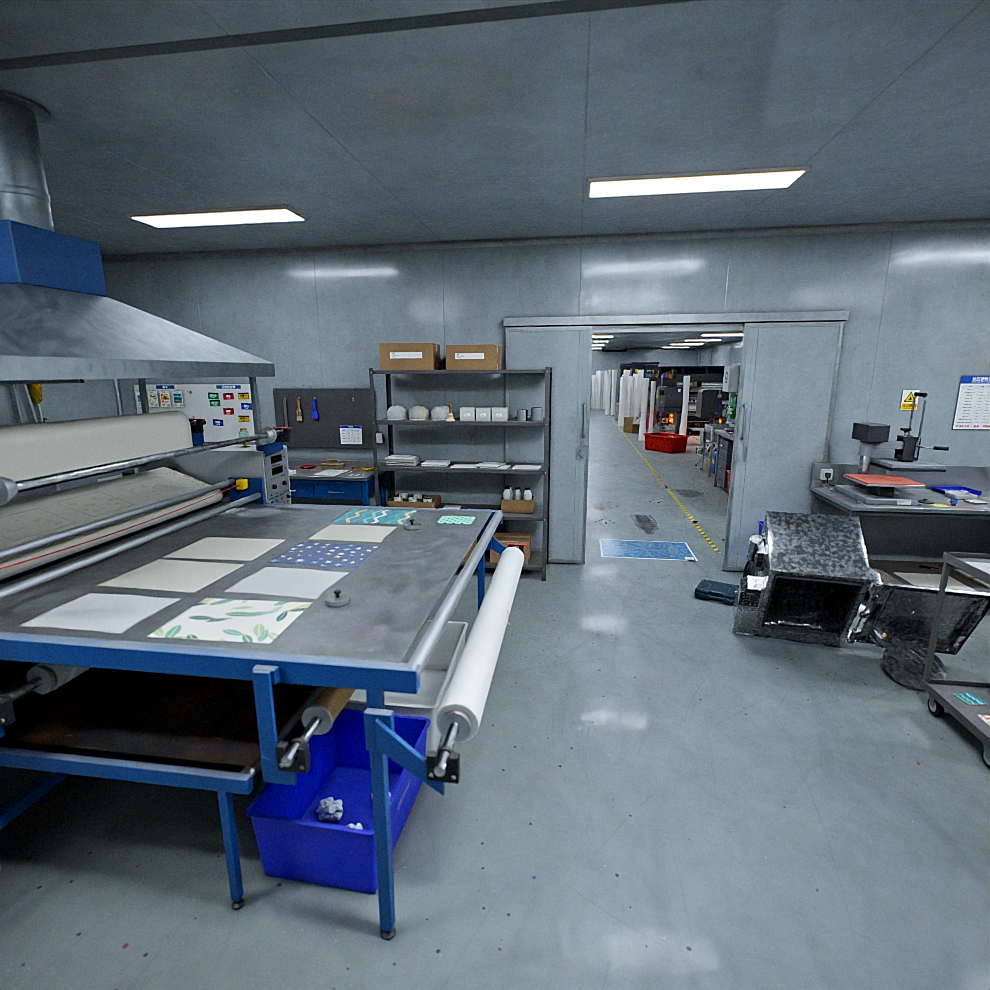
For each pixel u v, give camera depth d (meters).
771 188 3.413
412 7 1.736
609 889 1.951
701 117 2.498
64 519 2.617
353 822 2.244
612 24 1.826
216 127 2.572
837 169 3.151
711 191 3.464
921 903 1.893
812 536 3.432
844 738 2.745
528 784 2.450
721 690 3.164
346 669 1.592
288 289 5.162
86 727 2.025
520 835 2.180
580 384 4.892
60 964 1.712
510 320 4.853
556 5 1.728
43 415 4.870
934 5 1.740
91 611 1.958
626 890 1.947
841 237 4.403
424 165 3.057
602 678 3.295
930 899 1.907
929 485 4.609
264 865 1.995
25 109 2.336
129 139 2.698
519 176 3.236
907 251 4.356
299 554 2.564
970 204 3.831
